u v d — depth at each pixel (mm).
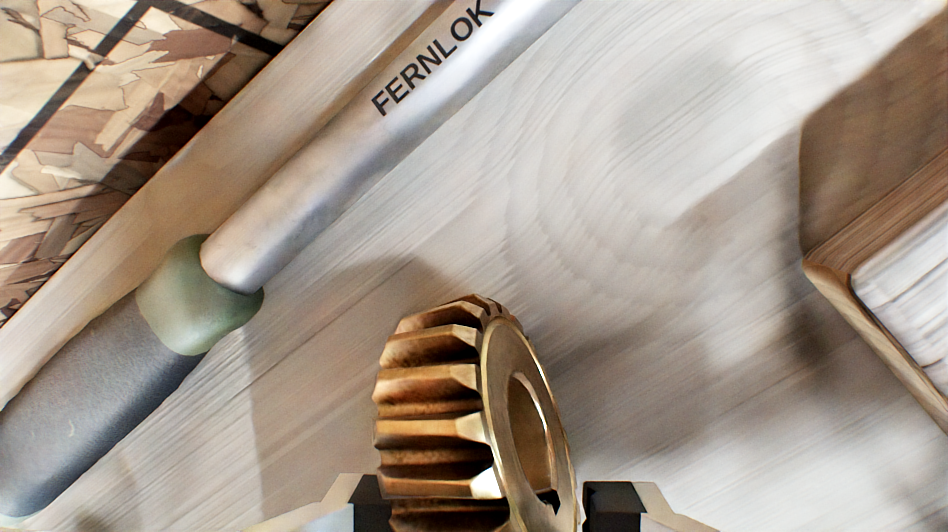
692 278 147
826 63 136
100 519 208
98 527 209
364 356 174
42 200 205
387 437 106
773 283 142
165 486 199
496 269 161
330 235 174
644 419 153
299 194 151
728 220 144
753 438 146
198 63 193
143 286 168
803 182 139
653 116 147
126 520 205
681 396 150
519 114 156
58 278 205
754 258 143
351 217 172
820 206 138
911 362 104
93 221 236
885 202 124
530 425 141
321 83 172
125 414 175
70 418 174
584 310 155
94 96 177
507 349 130
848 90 135
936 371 100
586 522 128
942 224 98
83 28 154
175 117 210
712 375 148
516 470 111
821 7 135
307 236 159
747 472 147
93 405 172
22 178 189
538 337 159
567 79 152
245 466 189
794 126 139
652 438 153
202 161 185
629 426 154
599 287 154
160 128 211
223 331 168
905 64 131
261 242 156
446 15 139
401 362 120
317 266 176
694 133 145
